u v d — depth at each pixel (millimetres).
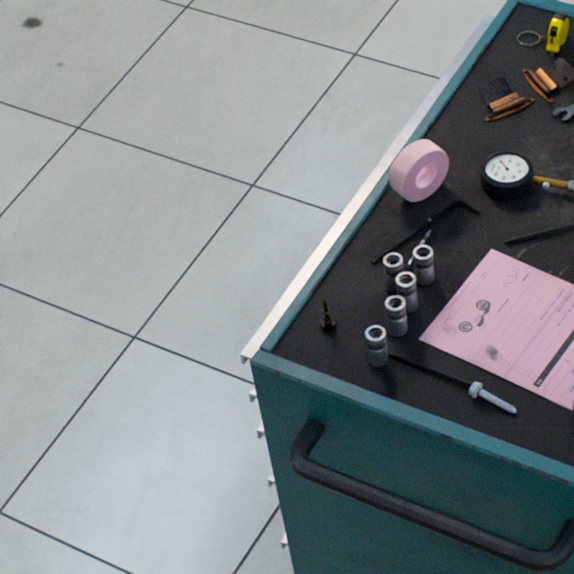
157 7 3450
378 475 1744
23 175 3145
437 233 1814
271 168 3080
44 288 2938
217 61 3308
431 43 3272
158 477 2628
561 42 1986
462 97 1959
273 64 3282
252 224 2987
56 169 3146
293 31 3345
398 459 1699
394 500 1647
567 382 1653
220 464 2632
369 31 3318
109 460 2662
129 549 2541
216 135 3159
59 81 3323
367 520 1830
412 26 3314
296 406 1729
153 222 3019
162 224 3013
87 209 3062
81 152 3170
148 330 2842
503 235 1800
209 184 3070
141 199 3064
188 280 2911
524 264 1767
